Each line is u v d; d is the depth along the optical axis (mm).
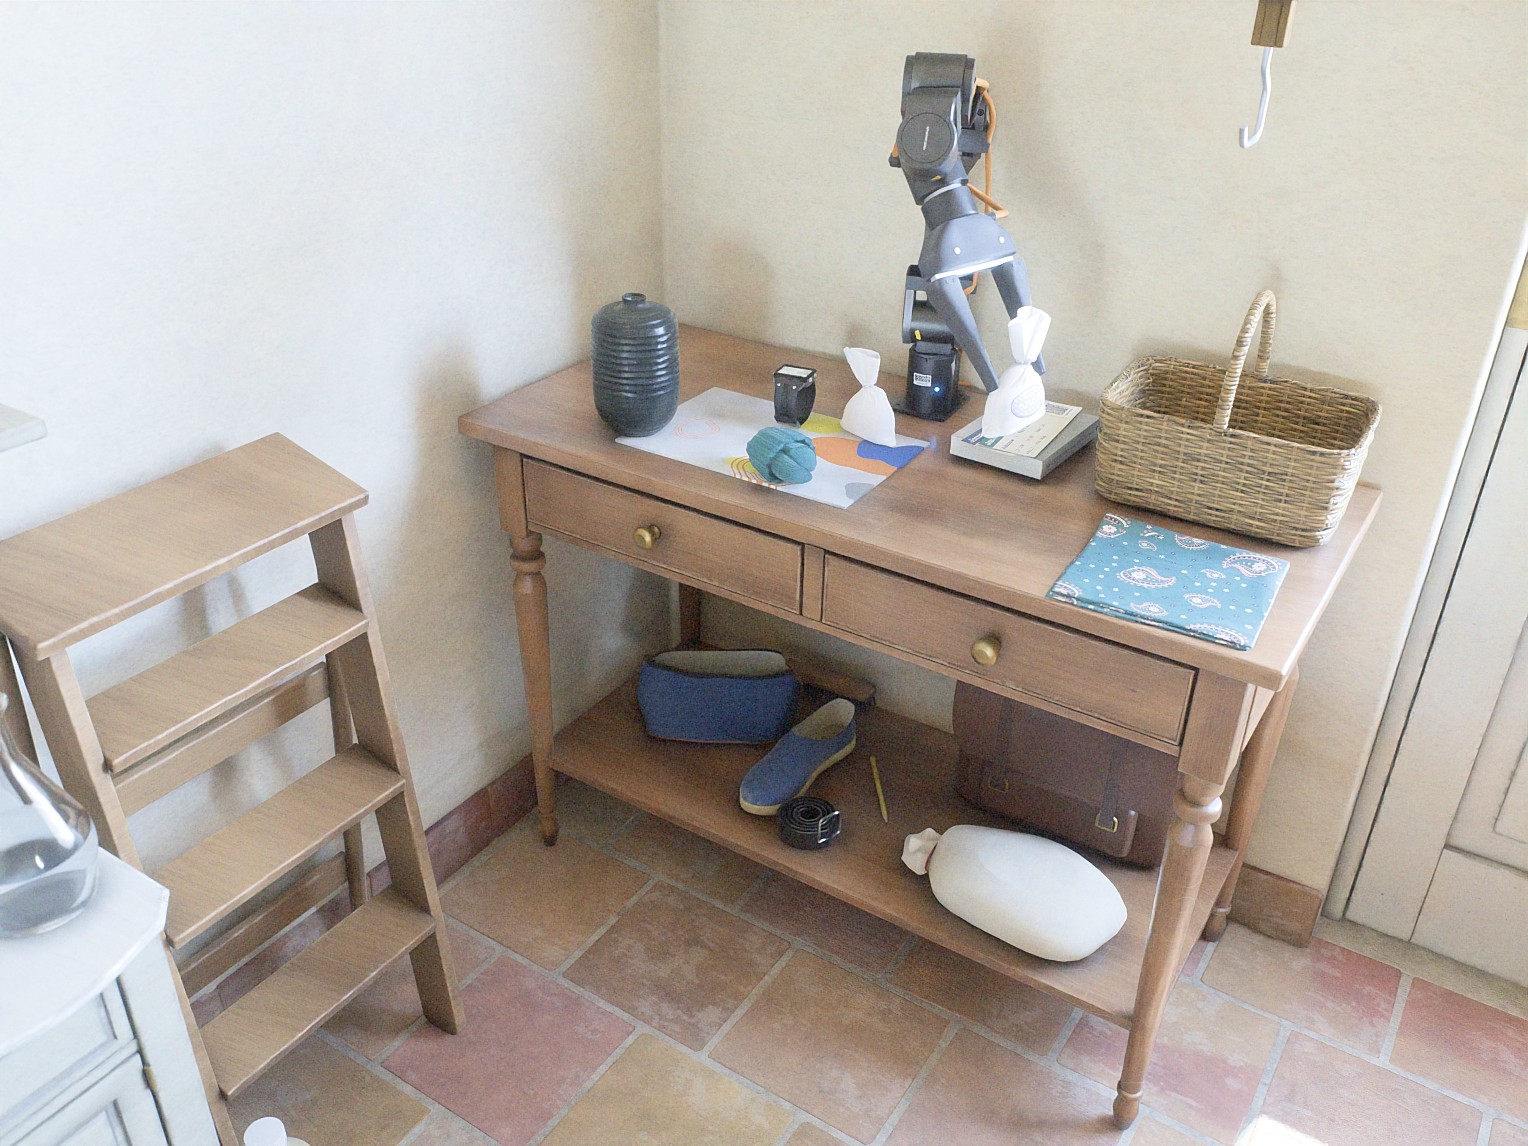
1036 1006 1881
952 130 1269
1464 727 1804
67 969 1050
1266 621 1350
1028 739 1806
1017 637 1458
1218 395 1646
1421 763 1860
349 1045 1793
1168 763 1712
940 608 1499
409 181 1625
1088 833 1834
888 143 1827
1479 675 1764
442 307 1733
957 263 1321
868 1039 1822
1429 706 1819
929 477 1636
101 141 1283
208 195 1398
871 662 2237
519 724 2147
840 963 1945
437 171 1659
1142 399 1676
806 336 2034
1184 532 1521
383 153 1579
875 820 1939
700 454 1671
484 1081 1746
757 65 1887
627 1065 1774
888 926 2012
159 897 1122
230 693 1356
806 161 1908
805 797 1932
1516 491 1644
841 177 1888
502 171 1755
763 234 2000
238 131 1406
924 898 1799
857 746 2096
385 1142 1662
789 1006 1870
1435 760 1846
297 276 1524
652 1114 1707
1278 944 1997
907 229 1865
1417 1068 1801
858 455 1679
